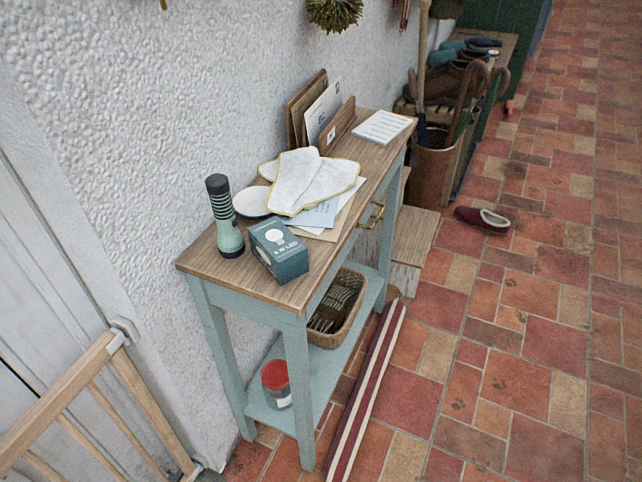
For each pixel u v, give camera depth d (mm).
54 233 715
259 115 976
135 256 740
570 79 3322
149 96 670
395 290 1872
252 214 918
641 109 2959
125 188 677
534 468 1352
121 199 676
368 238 1702
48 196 638
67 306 790
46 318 780
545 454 1380
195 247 857
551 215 2200
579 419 1458
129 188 685
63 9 515
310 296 772
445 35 2709
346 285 1567
